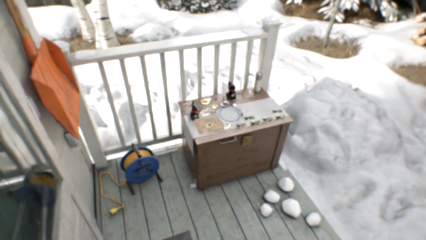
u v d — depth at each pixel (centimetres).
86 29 366.2
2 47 93.8
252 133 167.0
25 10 126.3
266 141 177.5
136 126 193.2
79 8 351.3
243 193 188.3
